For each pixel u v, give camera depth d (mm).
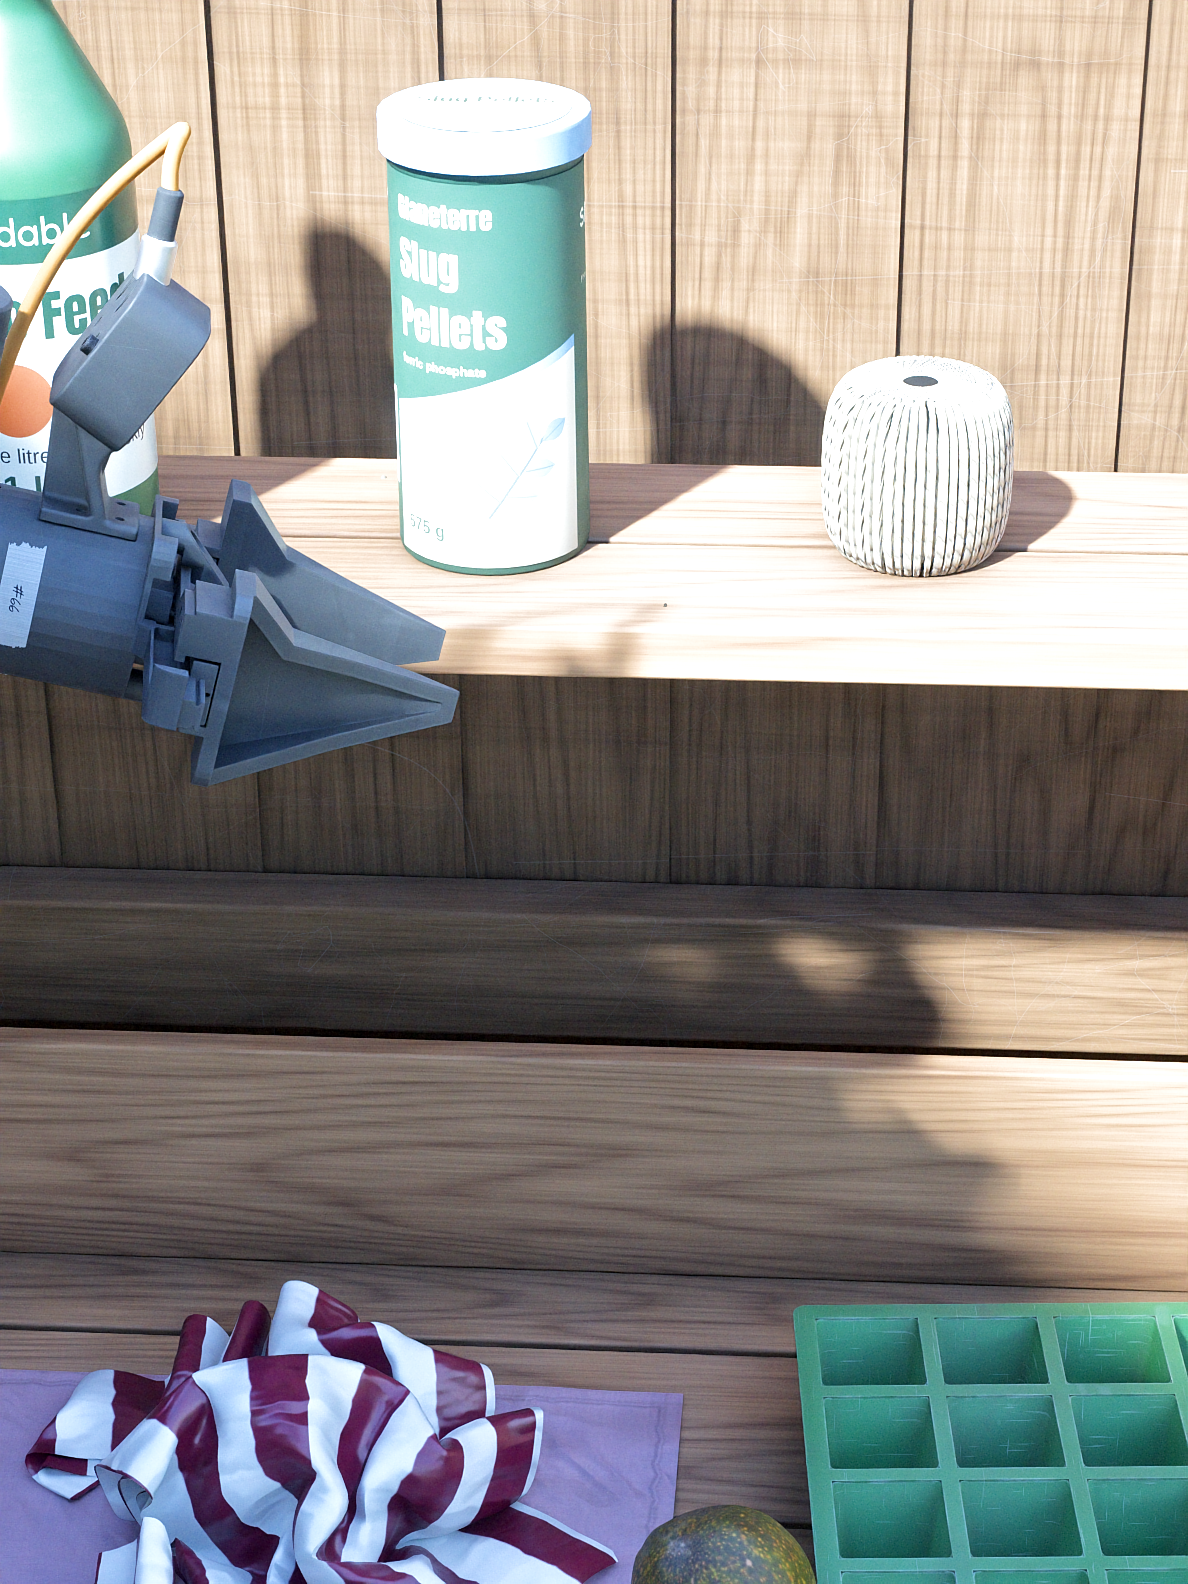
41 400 1212
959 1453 1337
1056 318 1383
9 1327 1456
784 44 1334
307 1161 1464
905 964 1502
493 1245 1480
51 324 1199
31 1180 1480
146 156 931
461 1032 1537
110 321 925
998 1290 1471
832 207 1365
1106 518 1292
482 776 1513
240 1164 1468
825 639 1199
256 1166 1467
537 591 1233
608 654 1208
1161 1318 1372
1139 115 1336
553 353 1211
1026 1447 1336
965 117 1344
